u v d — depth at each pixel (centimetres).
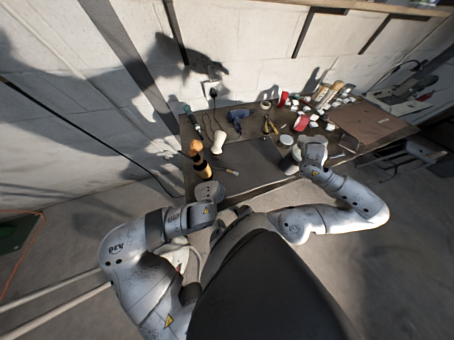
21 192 89.1
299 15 58.3
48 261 92.7
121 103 62.8
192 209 21.5
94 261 94.0
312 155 25.2
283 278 6.7
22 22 34.3
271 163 58.1
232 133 70.4
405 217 126.8
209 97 74.3
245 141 66.6
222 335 5.5
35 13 35.0
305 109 87.1
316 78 98.8
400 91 121.1
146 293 15.4
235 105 90.0
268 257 7.6
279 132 73.1
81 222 109.5
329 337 5.1
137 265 17.0
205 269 20.8
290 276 6.8
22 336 72.3
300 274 7.1
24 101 49.4
